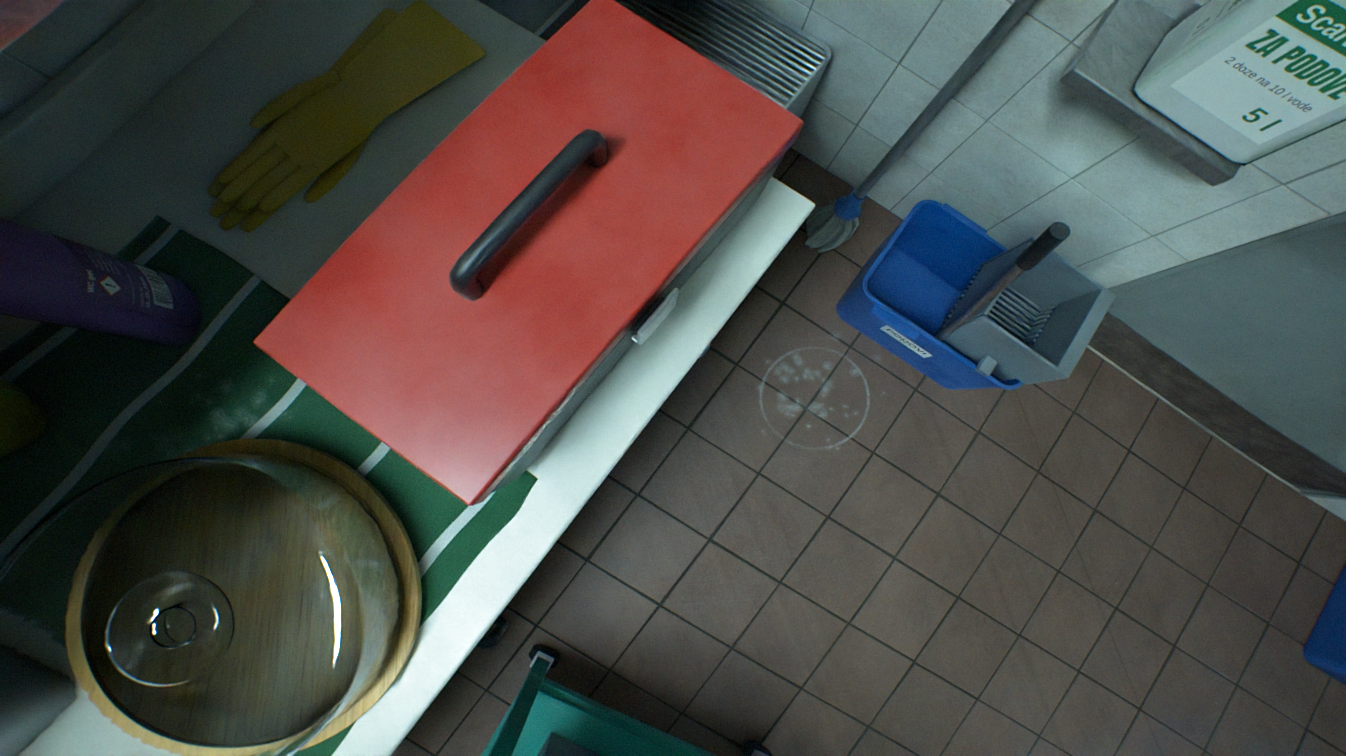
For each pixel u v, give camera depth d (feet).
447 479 1.423
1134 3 2.530
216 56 2.063
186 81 2.040
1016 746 4.824
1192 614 5.130
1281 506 5.350
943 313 5.279
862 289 4.415
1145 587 5.122
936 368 4.862
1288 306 3.580
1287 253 3.260
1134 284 4.239
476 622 1.880
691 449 4.947
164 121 2.013
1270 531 5.307
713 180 1.589
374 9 2.141
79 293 1.492
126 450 1.849
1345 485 4.881
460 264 1.348
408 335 1.463
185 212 1.976
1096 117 3.231
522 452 1.517
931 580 4.971
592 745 3.884
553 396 1.474
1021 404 5.253
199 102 2.034
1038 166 3.833
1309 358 3.856
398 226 1.498
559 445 1.984
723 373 5.061
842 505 4.994
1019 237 4.610
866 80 4.063
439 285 1.487
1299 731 5.059
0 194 1.847
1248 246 3.352
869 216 5.369
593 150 1.437
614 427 2.007
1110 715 4.930
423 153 2.080
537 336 1.491
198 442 1.874
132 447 1.852
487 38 2.162
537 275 1.512
